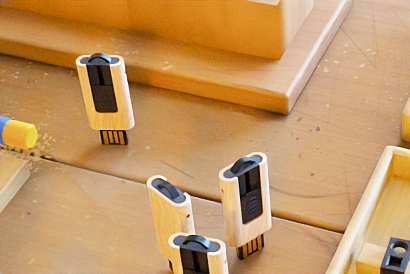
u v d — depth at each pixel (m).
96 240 0.429
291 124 0.471
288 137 0.465
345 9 0.521
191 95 0.492
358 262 0.395
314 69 0.497
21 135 0.411
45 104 0.497
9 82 0.512
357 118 0.470
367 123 0.467
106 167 0.461
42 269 0.420
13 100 0.501
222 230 0.427
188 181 0.450
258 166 0.387
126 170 0.459
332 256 0.412
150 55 0.498
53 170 0.463
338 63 0.500
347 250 0.393
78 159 0.467
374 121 0.468
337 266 0.387
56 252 0.427
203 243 0.357
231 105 0.484
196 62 0.491
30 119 0.490
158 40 0.506
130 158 0.464
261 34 0.481
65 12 0.524
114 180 0.455
